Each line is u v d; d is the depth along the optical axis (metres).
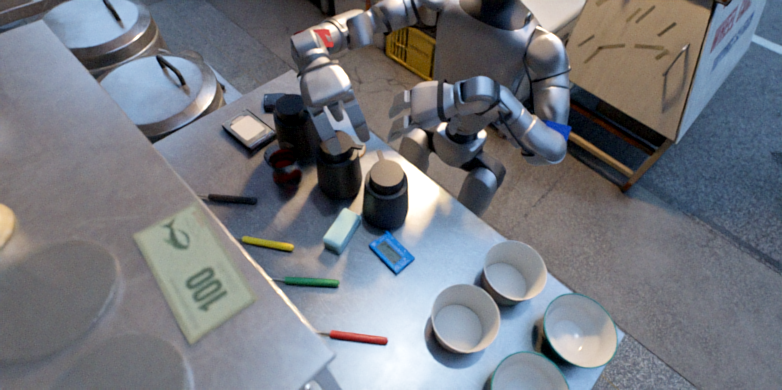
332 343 0.668
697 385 1.465
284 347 0.358
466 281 0.745
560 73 0.720
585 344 0.681
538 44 0.733
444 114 0.676
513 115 0.685
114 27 1.142
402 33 2.416
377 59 2.418
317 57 0.657
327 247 0.758
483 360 0.667
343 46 0.770
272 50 2.408
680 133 1.572
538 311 0.720
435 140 1.088
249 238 0.752
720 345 1.555
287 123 0.791
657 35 1.403
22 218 0.413
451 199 0.848
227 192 0.823
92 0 1.210
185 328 0.360
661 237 1.823
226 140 0.902
